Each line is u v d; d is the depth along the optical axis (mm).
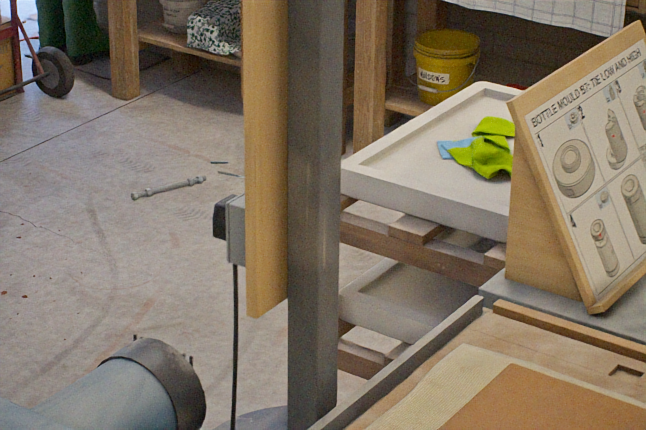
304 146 1901
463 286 2890
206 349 3828
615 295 2298
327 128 1890
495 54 4909
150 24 5382
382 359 2760
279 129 1894
